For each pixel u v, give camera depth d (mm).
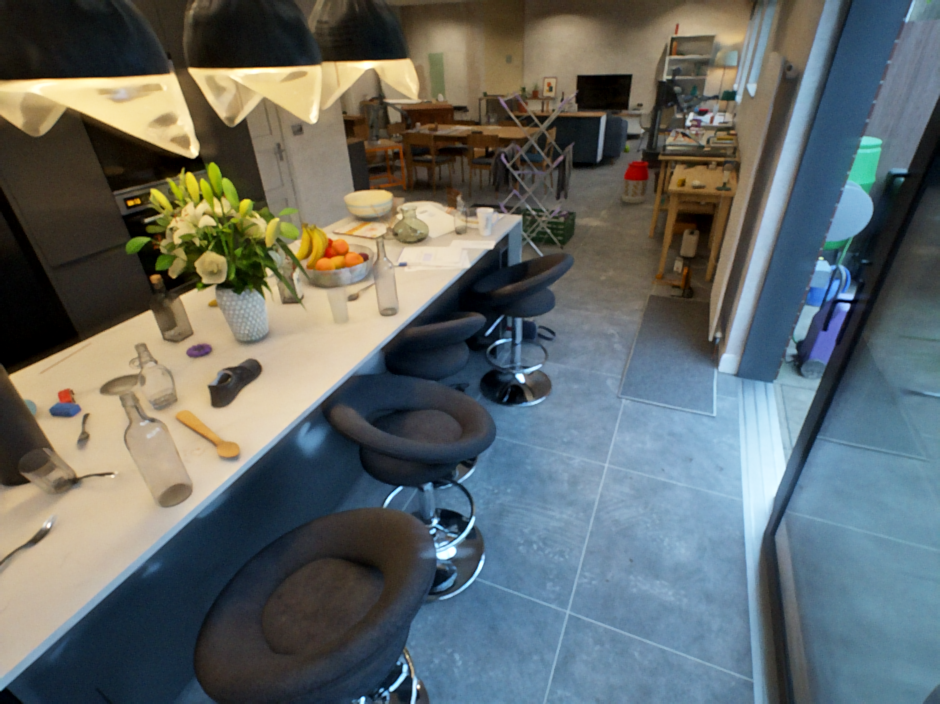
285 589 1252
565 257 2543
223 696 930
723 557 2016
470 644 1747
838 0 2151
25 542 1047
